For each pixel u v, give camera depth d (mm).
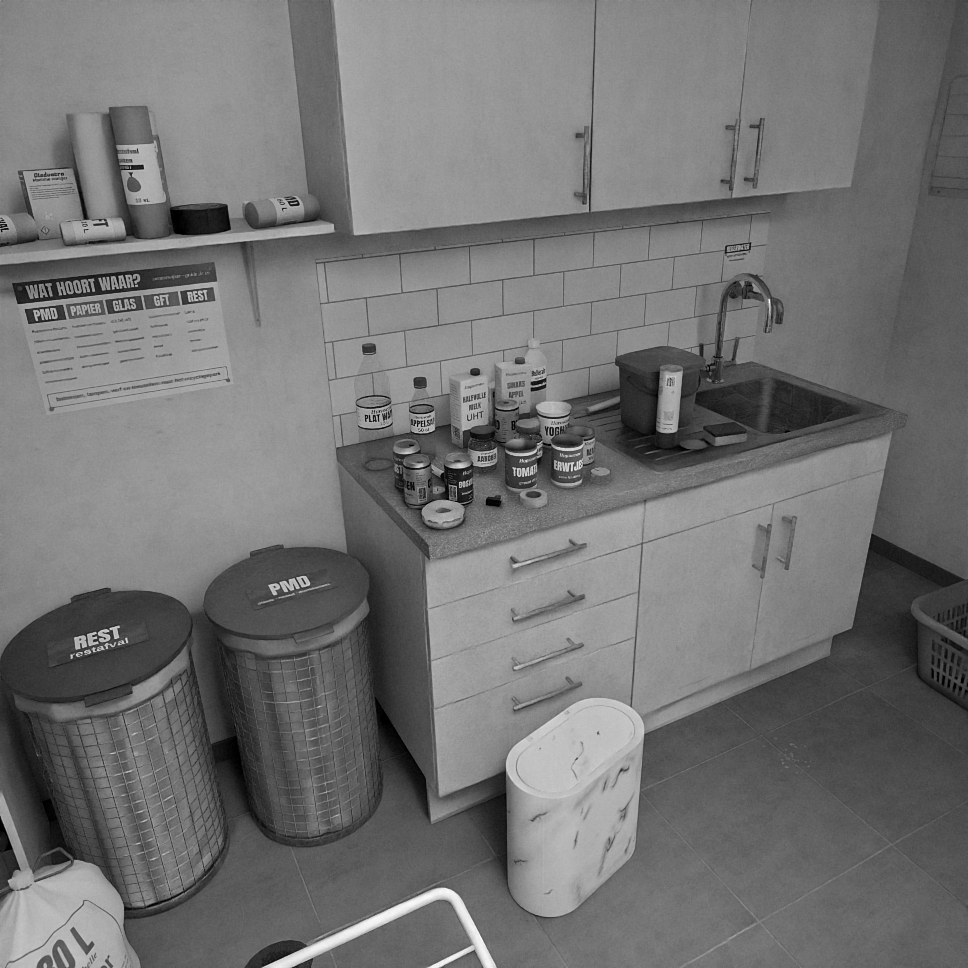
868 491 2460
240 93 1810
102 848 1867
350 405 2201
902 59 2660
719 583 2294
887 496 3326
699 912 1952
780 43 2060
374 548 2114
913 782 2298
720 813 2216
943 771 2332
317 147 1819
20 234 1601
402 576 1954
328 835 2143
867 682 2686
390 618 2123
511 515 1850
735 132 2049
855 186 2772
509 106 1793
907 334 3091
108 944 1676
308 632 1848
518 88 1788
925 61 2709
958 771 2331
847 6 2113
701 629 2333
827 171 2290
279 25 1796
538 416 2175
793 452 2178
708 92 2015
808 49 2106
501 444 2203
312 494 2256
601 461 2107
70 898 1635
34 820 2025
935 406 3053
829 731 2487
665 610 2229
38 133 1667
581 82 1851
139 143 1566
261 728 2011
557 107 1846
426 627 1882
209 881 2054
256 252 1951
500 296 2290
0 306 1749
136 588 2122
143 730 1778
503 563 1899
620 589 2115
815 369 3019
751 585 2365
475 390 2154
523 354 2396
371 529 2100
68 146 1699
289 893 2025
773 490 2253
